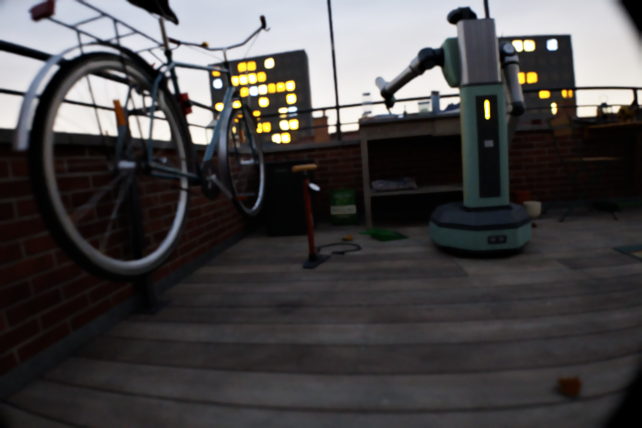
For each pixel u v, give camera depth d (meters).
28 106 0.643
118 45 0.849
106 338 1.168
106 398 0.820
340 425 0.695
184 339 1.141
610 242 1.704
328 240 2.450
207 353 1.040
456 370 0.839
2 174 0.865
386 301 1.320
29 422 0.697
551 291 1.222
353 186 3.124
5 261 0.858
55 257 1.039
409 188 2.672
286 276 1.726
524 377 0.765
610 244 1.670
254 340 1.103
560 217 2.473
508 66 1.766
